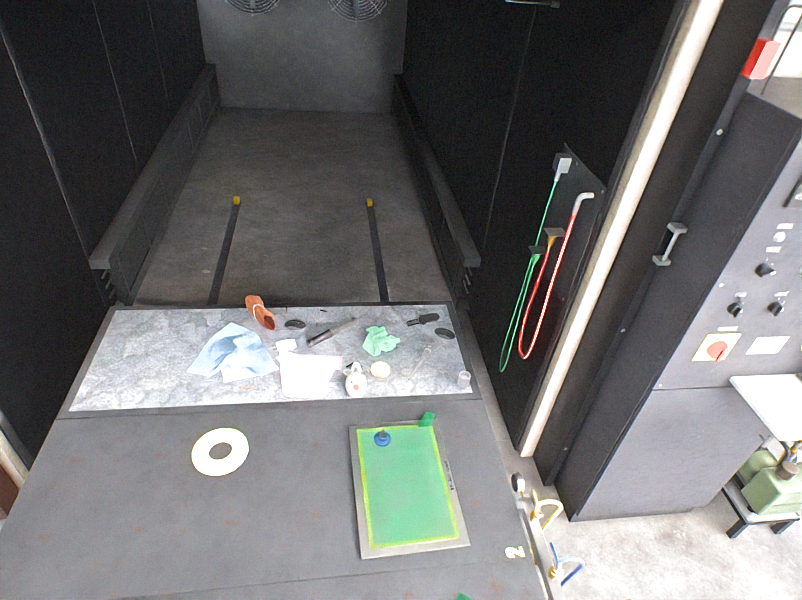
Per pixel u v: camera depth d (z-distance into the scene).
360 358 2.057
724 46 1.279
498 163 2.702
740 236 1.296
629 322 1.749
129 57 3.344
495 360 2.806
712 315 1.463
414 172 4.634
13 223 2.064
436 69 4.120
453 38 3.575
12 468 2.073
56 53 2.425
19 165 2.112
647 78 1.453
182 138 4.212
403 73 5.782
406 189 4.652
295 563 1.424
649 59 1.446
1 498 2.017
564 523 2.267
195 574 1.380
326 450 1.713
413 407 1.887
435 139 4.201
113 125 3.065
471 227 3.218
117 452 1.643
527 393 2.366
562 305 2.001
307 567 1.418
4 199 2.009
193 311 2.190
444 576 1.431
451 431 1.817
